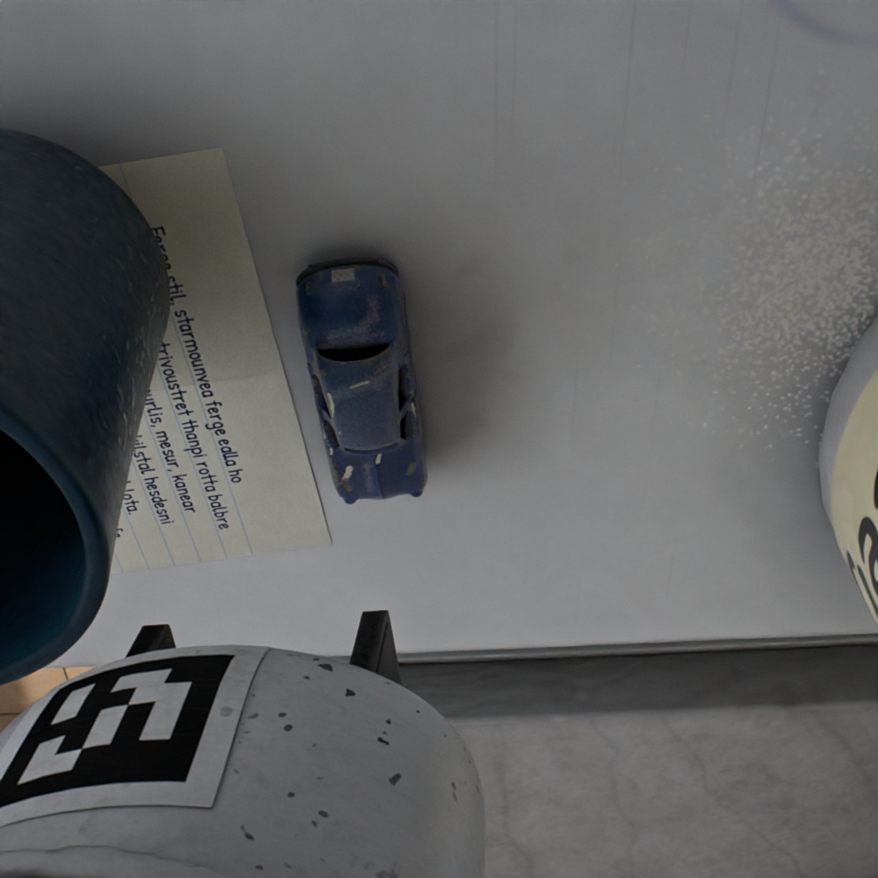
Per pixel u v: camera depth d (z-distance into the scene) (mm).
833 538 335
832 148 258
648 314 284
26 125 248
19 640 206
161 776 125
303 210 263
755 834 413
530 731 371
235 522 322
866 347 281
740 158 259
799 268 277
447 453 310
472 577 340
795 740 379
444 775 140
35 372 179
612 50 242
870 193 266
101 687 144
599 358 292
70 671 1614
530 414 302
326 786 127
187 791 122
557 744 375
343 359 284
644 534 331
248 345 285
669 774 388
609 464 314
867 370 278
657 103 250
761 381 298
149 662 148
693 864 424
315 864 116
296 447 306
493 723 369
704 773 388
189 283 274
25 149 227
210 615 346
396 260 272
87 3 232
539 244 271
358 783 129
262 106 247
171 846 115
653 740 376
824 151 259
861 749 383
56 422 177
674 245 272
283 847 117
